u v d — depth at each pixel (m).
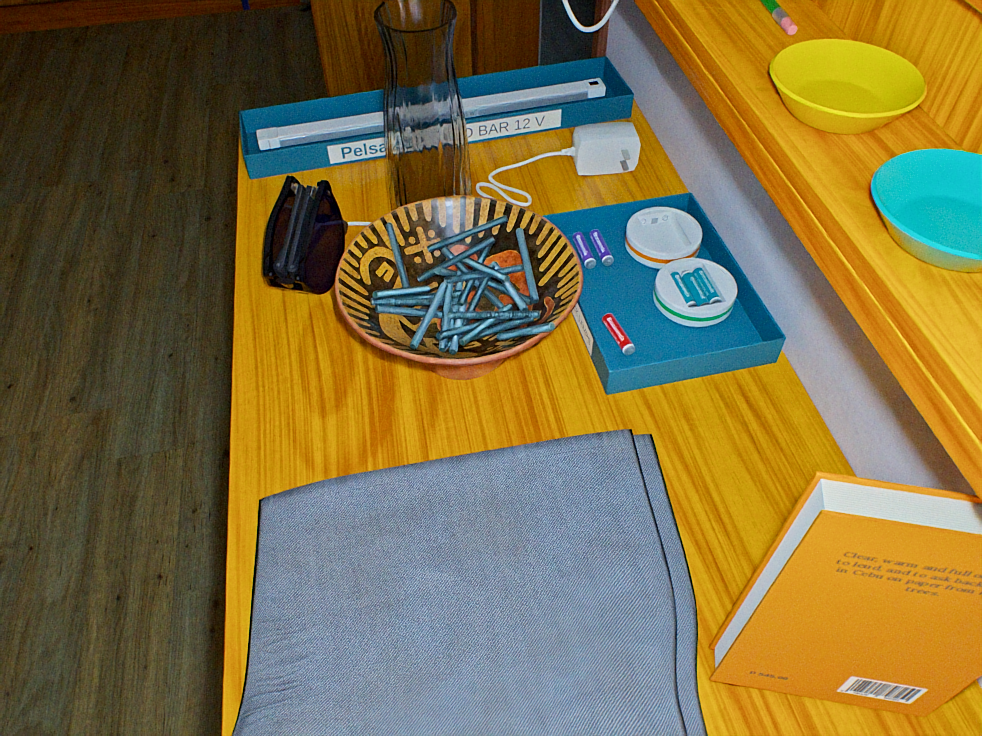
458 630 0.500
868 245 0.342
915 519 0.339
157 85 2.628
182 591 1.450
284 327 0.692
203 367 1.808
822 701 0.480
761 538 0.553
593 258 0.728
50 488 1.598
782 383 0.644
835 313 0.582
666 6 0.506
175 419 1.710
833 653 0.430
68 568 1.482
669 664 0.487
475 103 0.898
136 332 1.883
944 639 0.399
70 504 1.573
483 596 0.515
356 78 2.103
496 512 0.556
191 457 1.644
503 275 0.604
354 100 0.894
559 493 0.565
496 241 0.667
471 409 0.630
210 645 1.383
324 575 0.526
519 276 0.653
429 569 0.528
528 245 0.654
